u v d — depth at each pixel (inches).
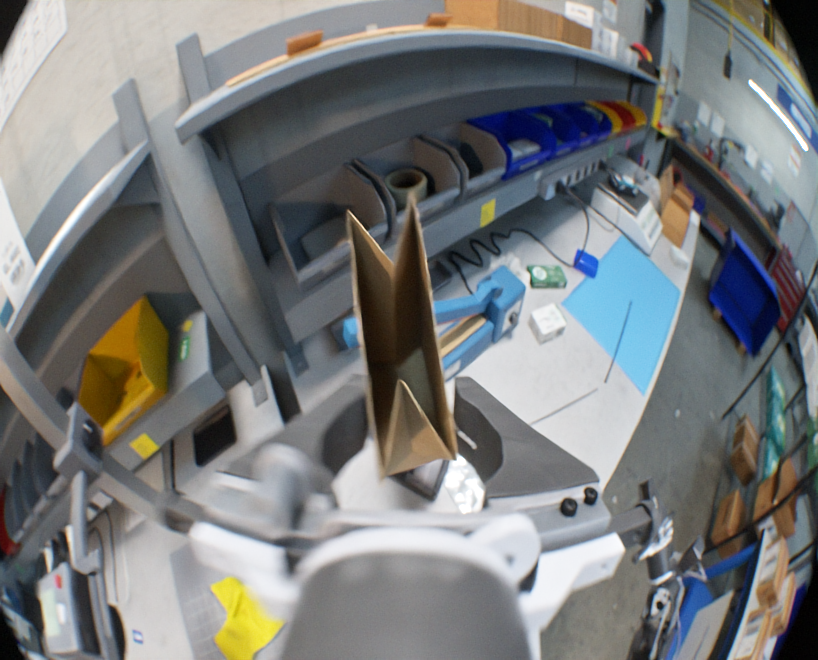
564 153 30.71
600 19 19.63
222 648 13.20
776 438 17.34
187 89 11.65
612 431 21.22
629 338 26.20
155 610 14.22
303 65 9.44
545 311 27.49
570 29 17.47
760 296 47.70
